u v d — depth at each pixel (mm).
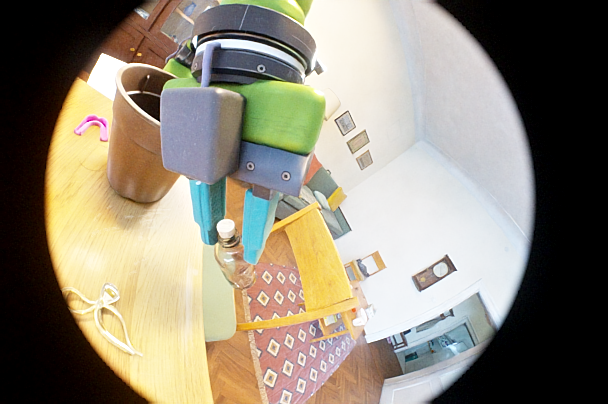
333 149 2519
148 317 113
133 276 126
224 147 54
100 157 142
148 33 587
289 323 368
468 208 1743
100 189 131
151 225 182
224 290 485
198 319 161
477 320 1701
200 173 52
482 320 1613
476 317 1753
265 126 60
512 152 795
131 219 158
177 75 335
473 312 1861
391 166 3055
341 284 373
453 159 2021
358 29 1151
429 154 2533
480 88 820
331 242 463
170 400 66
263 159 68
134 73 105
